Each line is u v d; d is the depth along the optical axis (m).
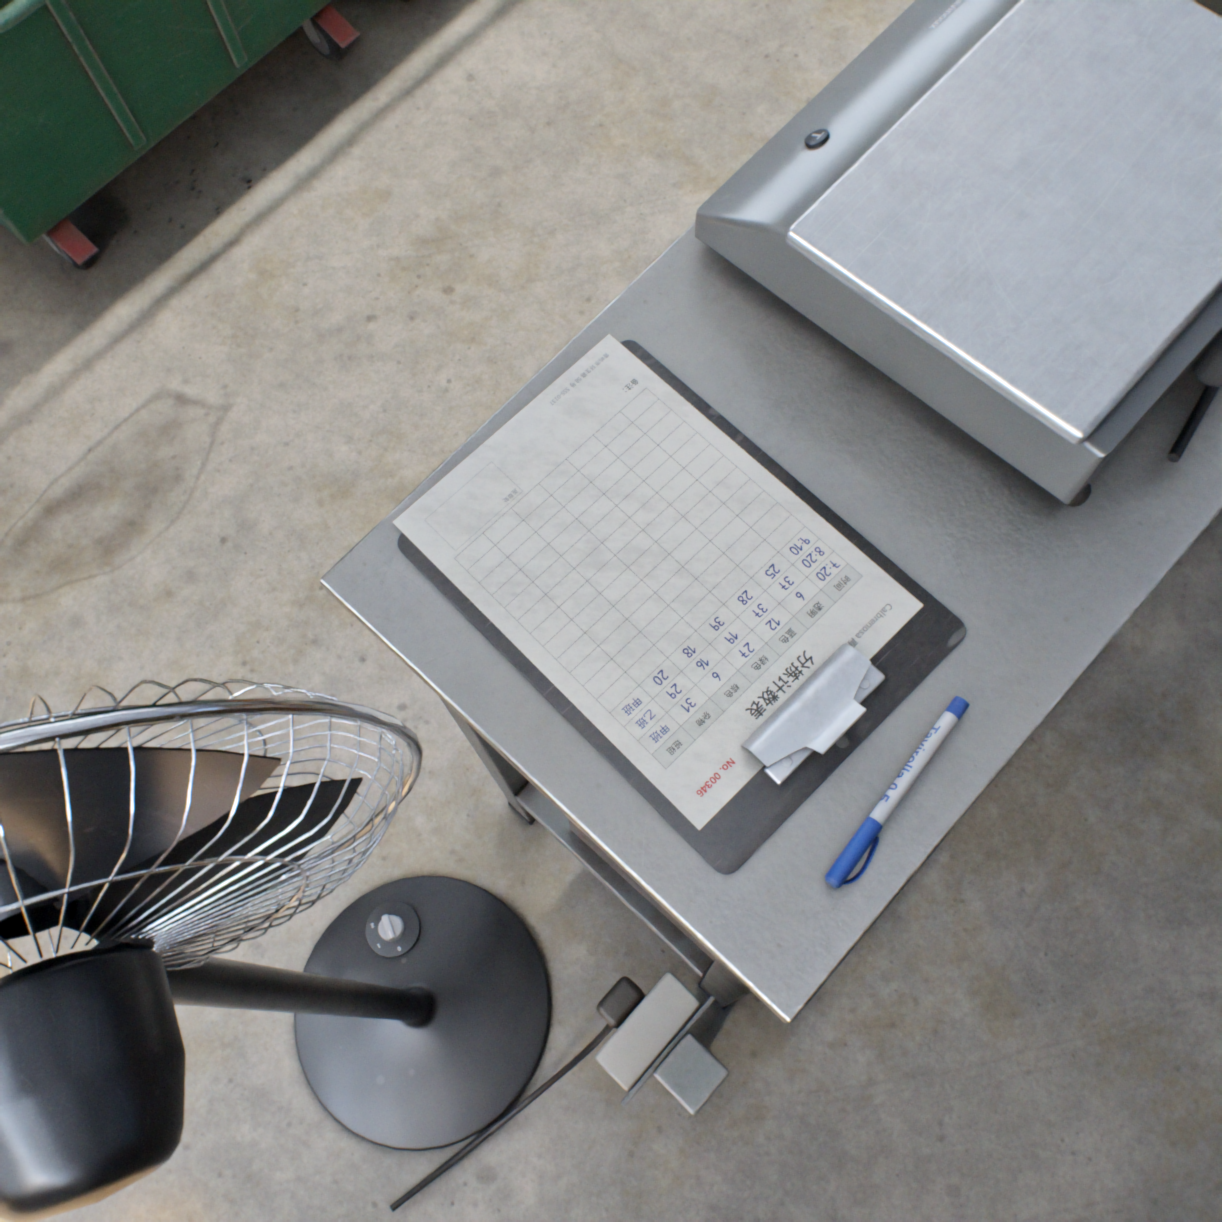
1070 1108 1.453
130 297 1.930
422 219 1.951
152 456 1.828
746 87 2.005
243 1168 1.481
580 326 1.865
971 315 0.740
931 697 0.766
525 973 1.521
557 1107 1.484
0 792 0.494
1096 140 0.779
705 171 1.952
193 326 1.904
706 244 0.874
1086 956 1.510
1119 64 0.798
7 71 1.617
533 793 1.416
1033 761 1.596
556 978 1.535
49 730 0.452
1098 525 0.800
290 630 1.718
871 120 0.829
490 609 0.800
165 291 1.930
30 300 1.938
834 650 0.777
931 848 0.734
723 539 0.808
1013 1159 1.438
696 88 2.010
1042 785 1.585
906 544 0.803
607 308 0.879
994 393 0.754
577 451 0.836
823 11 2.051
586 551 0.810
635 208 1.935
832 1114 1.464
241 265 1.939
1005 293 0.744
